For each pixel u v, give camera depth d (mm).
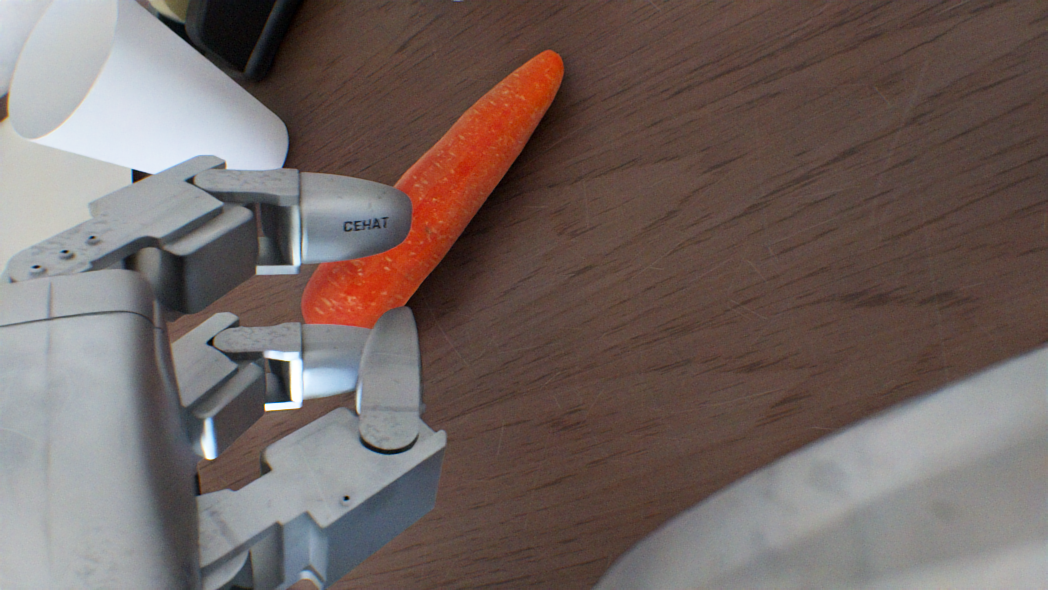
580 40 298
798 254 232
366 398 162
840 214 229
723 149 254
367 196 185
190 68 312
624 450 243
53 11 314
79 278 132
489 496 264
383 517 152
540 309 274
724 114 257
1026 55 214
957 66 223
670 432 237
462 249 300
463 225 287
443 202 275
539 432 261
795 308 228
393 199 189
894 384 209
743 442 225
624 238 264
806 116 242
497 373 276
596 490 244
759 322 232
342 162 351
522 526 254
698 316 243
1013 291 200
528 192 291
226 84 336
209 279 162
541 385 265
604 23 295
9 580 100
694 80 267
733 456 225
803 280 229
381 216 187
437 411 285
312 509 137
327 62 378
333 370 215
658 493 234
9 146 522
